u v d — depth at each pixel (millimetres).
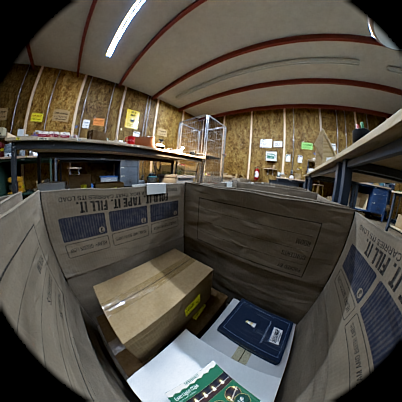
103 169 2663
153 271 345
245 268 414
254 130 4115
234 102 3609
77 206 224
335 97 1899
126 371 102
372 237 119
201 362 157
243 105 3724
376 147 173
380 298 52
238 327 277
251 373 122
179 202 533
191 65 2024
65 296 133
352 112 2032
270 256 353
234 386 82
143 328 162
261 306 378
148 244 430
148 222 422
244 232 402
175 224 534
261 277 378
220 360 164
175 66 2027
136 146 1120
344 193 387
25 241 64
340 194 409
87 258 245
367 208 1827
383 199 1452
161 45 1368
